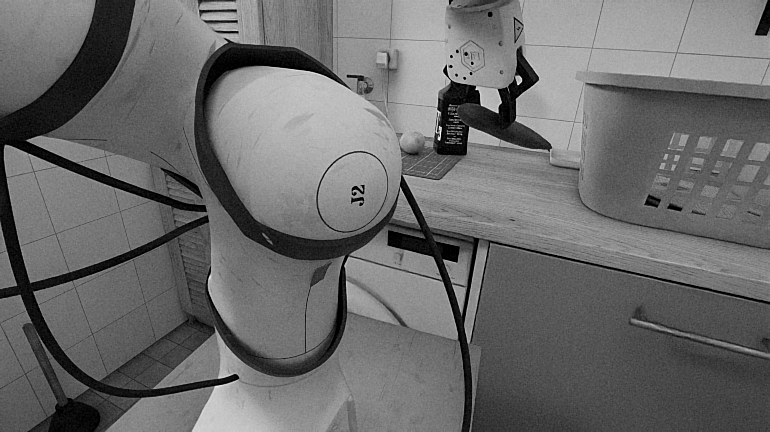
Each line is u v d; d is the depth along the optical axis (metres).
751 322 0.483
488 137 1.151
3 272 0.972
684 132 0.515
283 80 0.184
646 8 0.886
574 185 0.801
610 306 0.552
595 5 0.924
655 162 0.550
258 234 0.178
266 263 0.214
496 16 0.406
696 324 0.512
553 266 0.565
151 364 1.375
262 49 0.236
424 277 0.747
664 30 0.887
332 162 0.166
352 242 0.190
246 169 0.164
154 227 1.380
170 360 1.399
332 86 0.184
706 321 0.505
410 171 0.824
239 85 0.194
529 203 0.679
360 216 0.185
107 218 1.209
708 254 0.521
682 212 0.570
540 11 0.977
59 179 1.056
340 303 0.343
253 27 0.922
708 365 0.525
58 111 0.164
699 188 0.543
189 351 1.448
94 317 1.231
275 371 0.275
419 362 0.510
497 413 0.717
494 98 1.103
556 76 1.017
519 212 0.634
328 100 0.170
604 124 0.580
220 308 0.272
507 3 0.403
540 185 0.787
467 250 0.682
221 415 0.307
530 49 1.019
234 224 0.194
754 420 0.526
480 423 0.745
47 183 1.030
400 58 1.170
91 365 1.251
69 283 1.137
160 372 1.344
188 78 0.232
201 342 1.497
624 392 0.594
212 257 0.235
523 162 0.968
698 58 0.880
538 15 0.982
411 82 1.184
